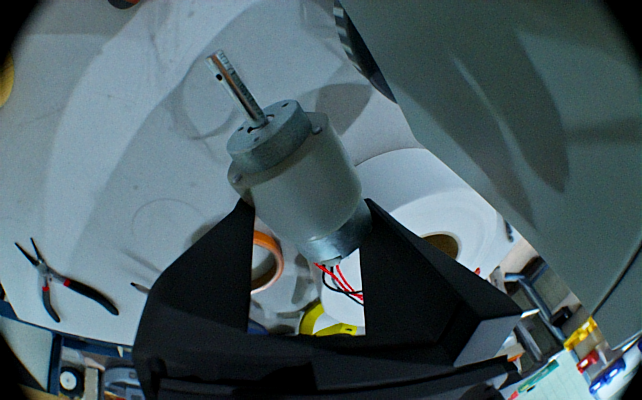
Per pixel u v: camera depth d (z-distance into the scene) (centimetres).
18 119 12.2
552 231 6.1
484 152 7.6
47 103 12.7
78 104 13.8
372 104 19.8
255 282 27.3
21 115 12.2
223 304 5.6
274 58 16.3
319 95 18.5
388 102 20.0
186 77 15.4
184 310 5.2
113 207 18.9
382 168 21.3
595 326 159.2
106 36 12.1
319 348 5.2
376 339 5.7
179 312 5.1
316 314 33.3
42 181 15.5
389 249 11.2
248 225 8.8
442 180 19.7
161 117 16.4
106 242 20.5
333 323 36.7
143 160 17.7
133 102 15.2
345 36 11.0
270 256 26.2
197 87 16.0
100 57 12.7
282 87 17.6
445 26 5.1
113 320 26.4
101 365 161.5
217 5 13.4
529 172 5.8
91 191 17.5
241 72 16.3
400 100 11.5
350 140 21.2
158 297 5.3
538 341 212.4
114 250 21.2
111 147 16.3
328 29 15.9
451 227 21.7
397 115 20.9
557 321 192.3
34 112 12.6
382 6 6.8
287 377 5.4
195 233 22.5
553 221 5.8
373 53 10.3
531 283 226.1
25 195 15.4
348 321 26.2
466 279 8.6
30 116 12.6
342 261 20.4
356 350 5.5
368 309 12.1
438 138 10.5
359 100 19.4
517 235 37.4
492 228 23.6
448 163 11.3
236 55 15.5
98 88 13.8
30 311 22.2
